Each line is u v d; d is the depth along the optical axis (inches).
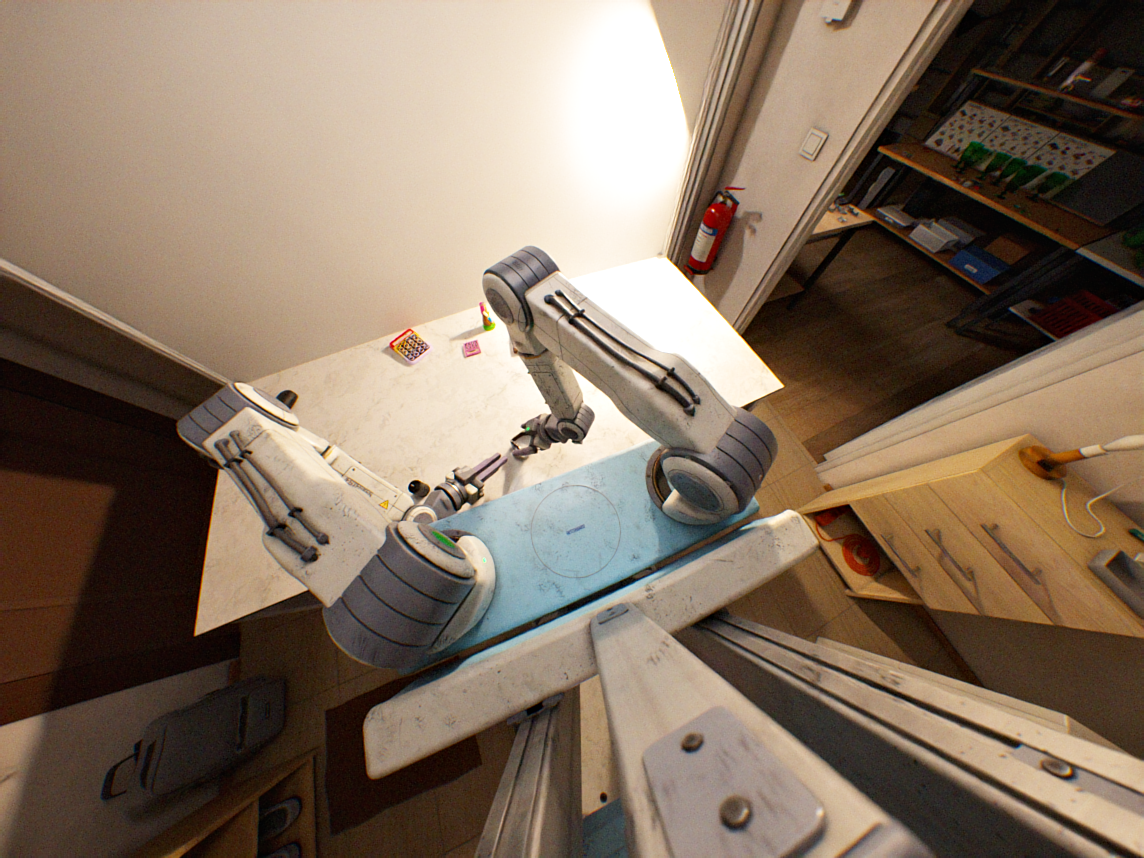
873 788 4.60
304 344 34.44
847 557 51.14
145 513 40.59
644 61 25.19
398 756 8.88
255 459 11.19
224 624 22.98
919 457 42.52
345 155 22.55
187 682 38.15
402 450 30.84
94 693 30.09
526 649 10.49
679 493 13.59
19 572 28.33
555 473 29.87
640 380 11.65
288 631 47.48
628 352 12.44
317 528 9.55
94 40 13.98
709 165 55.35
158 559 40.21
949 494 31.37
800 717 6.14
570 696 12.64
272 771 37.00
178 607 40.43
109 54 14.49
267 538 9.28
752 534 12.52
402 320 37.92
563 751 8.44
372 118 21.45
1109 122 95.70
